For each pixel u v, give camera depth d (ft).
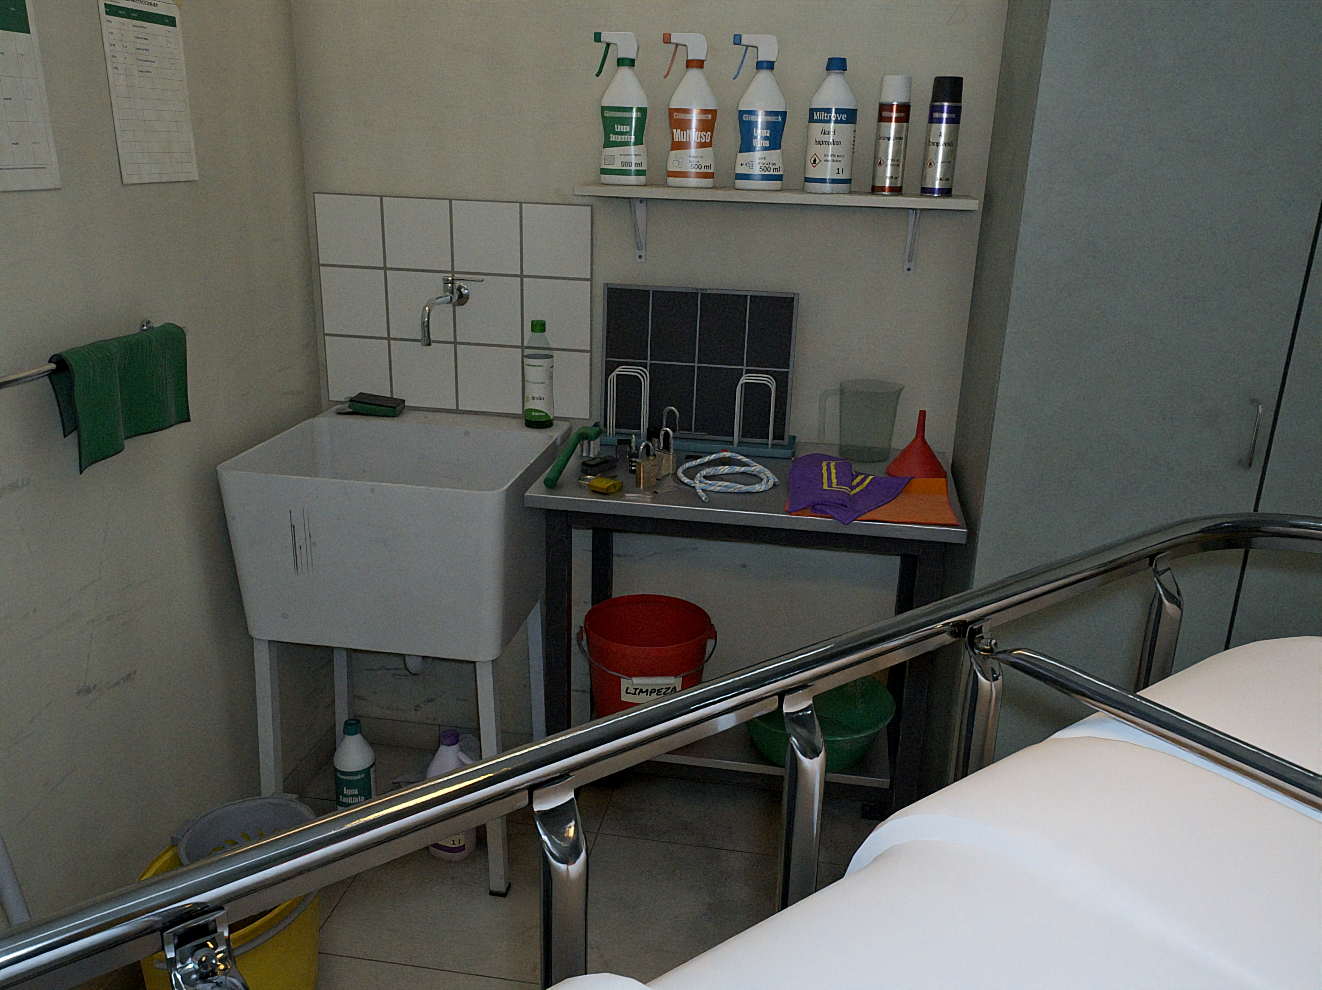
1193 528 2.769
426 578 6.483
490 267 7.543
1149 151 5.189
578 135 7.204
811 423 7.537
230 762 7.239
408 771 8.551
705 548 7.948
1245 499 5.604
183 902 1.367
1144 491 5.673
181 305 6.301
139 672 6.190
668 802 8.253
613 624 7.595
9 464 5.100
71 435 5.489
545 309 7.570
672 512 6.205
